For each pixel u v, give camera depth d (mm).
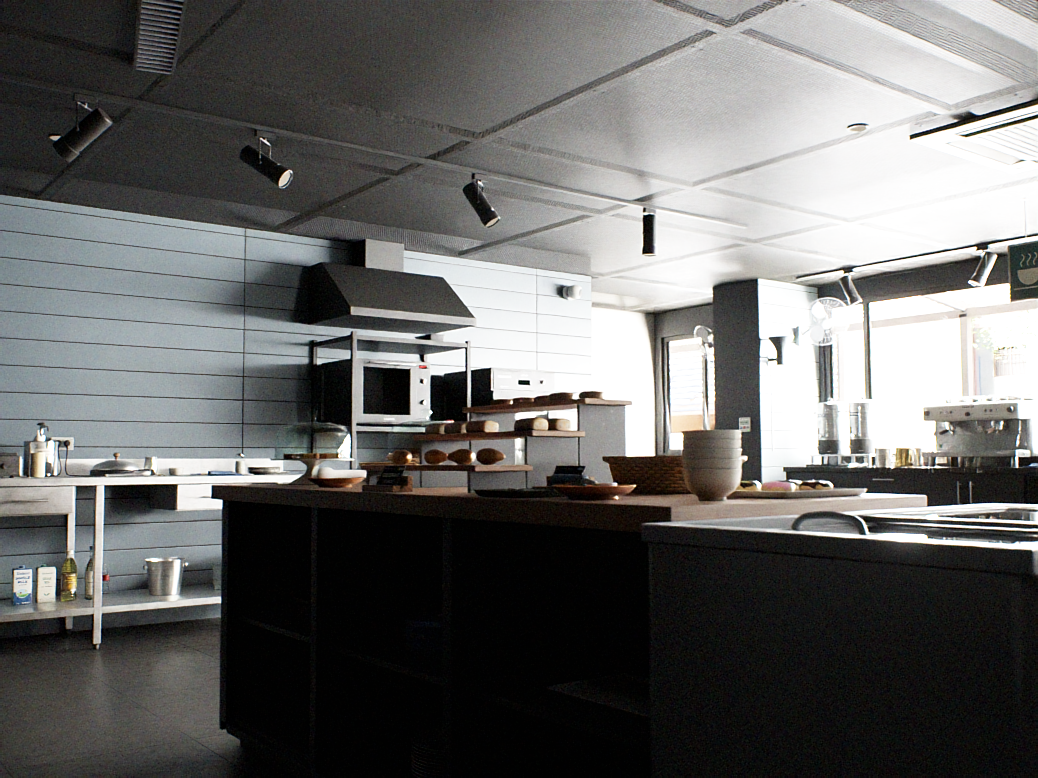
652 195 5844
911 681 1240
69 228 5982
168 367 6289
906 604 1249
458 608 2386
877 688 1277
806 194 5828
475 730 2410
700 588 1521
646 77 4042
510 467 2595
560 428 2733
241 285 6600
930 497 7425
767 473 8480
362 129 5158
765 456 8476
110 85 4099
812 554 1363
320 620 2947
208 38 3669
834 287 8877
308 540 3728
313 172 5923
